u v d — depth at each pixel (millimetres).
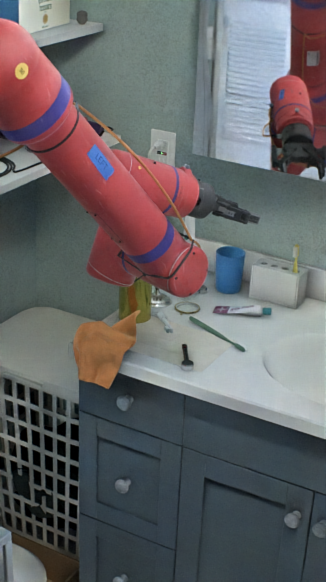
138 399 2171
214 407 2074
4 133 1523
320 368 2273
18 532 2823
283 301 2386
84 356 2127
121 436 2235
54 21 2393
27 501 2744
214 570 2247
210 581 2266
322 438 1965
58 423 3051
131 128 2552
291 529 2083
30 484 2708
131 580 2398
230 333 2253
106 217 1693
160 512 2256
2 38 1408
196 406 2097
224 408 2062
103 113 2579
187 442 2144
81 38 2533
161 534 2279
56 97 1490
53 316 2788
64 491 2677
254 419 2033
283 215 2418
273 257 2455
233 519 2165
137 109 2523
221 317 2325
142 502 2285
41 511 2728
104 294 2784
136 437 2213
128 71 2497
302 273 2361
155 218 1750
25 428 3031
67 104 1512
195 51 2383
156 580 2342
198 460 2146
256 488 2092
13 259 2767
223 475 2125
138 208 1708
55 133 1533
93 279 2785
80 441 2306
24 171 2257
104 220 1702
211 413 2083
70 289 2840
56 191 2745
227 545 2200
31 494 2723
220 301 2403
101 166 1617
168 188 1941
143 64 2468
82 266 2789
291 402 1989
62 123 1529
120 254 1904
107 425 2245
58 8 2395
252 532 2150
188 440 2140
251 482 2094
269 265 2399
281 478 2050
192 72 2408
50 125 1502
